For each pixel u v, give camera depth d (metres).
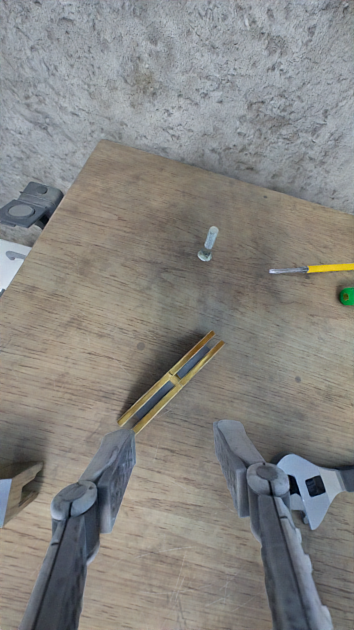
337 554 0.213
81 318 0.259
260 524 0.057
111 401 0.233
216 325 0.279
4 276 0.562
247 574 0.199
